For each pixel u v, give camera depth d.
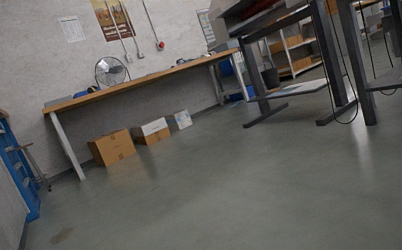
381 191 0.831
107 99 3.271
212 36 4.219
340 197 0.875
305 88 1.817
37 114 2.960
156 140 3.140
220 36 2.161
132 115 3.527
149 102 3.656
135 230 1.161
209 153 1.905
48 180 2.998
